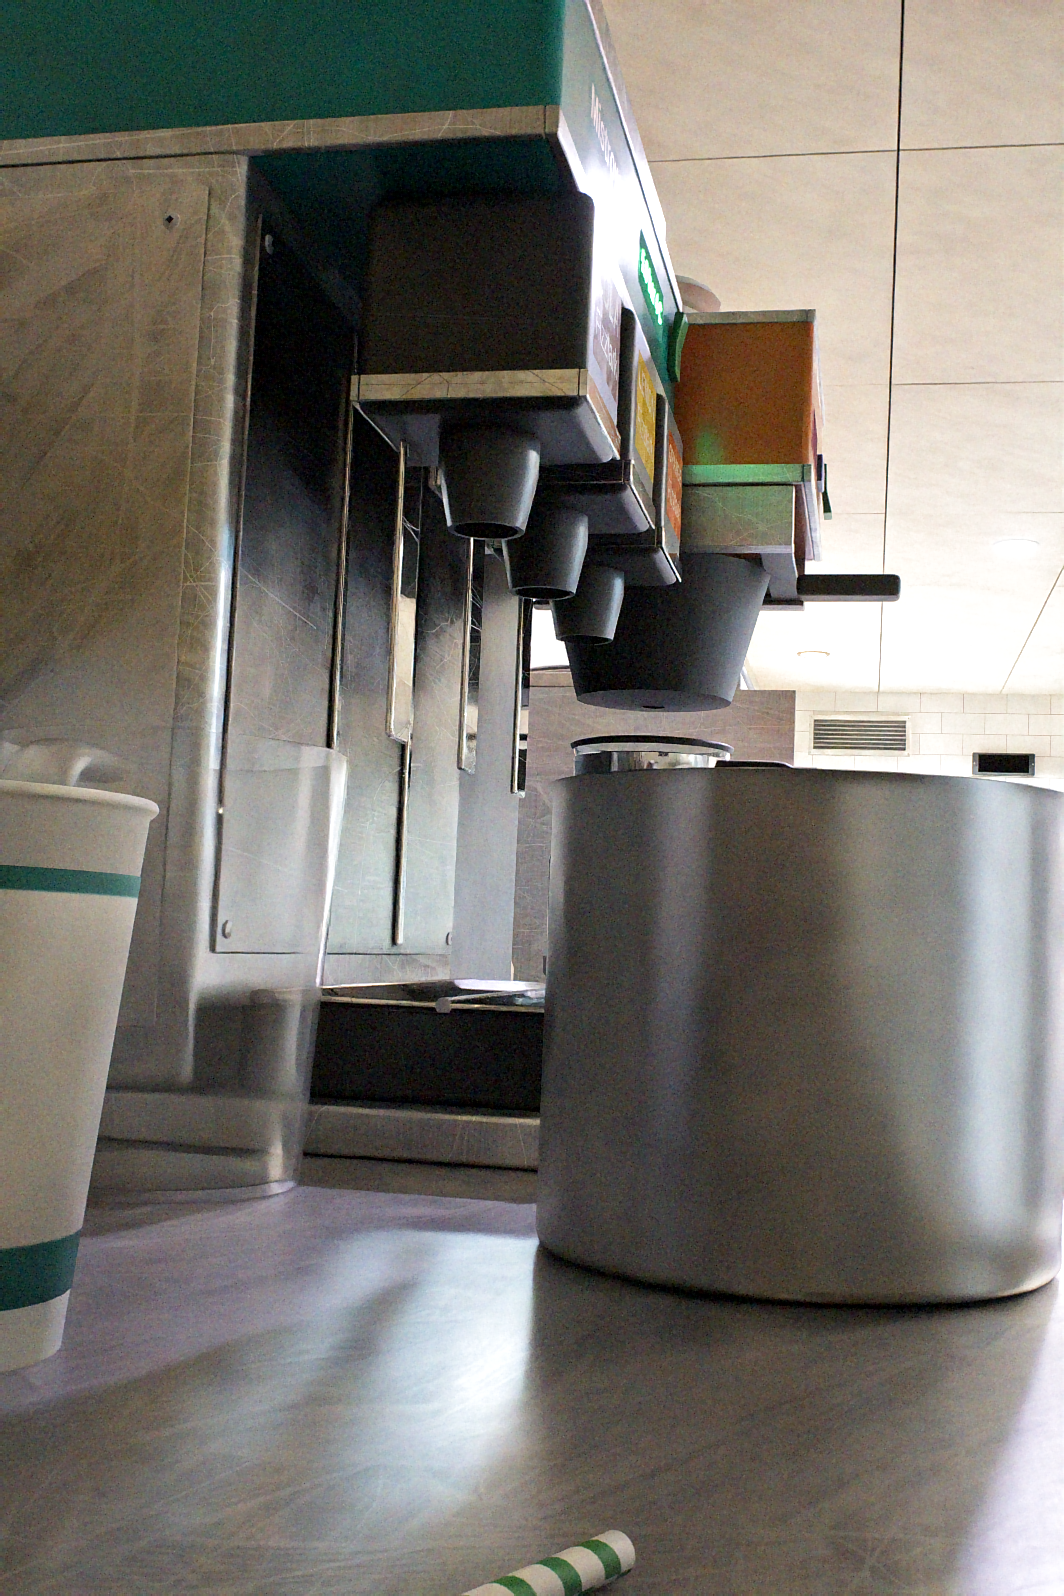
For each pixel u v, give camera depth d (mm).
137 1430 281
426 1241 471
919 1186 405
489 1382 323
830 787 412
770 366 1086
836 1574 229
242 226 690
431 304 703
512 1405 307
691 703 1178
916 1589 224
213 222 688
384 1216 510
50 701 679
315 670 784
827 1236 402
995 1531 248
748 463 1082
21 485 691
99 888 323
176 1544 229
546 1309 390
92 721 675
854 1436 296
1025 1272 421
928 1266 404
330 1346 346
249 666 701
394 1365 333
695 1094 414
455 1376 326
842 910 408
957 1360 355
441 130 671
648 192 916
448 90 673
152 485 680
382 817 898
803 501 1119
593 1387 322
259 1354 336
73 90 707
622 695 1160
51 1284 322
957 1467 280
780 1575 228
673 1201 414
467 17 675
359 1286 407
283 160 695
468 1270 432
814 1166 403
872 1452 287
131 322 689
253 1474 261
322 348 782
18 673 683
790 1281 402
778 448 1079
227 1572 220
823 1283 401
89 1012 324
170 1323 359
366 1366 331
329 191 722
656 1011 422
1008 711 8274
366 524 857
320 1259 438
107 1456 266
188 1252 439
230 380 683
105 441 686
